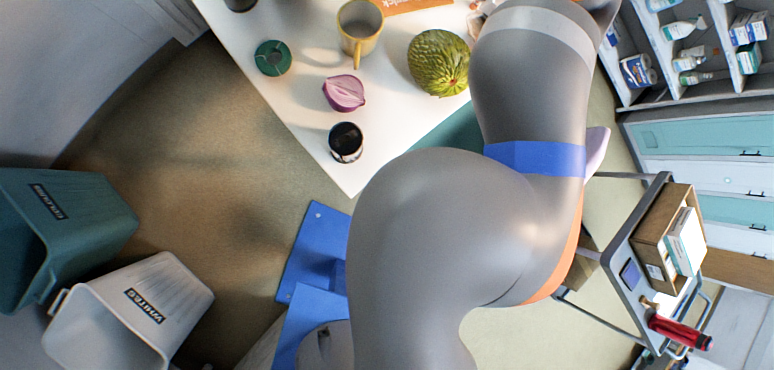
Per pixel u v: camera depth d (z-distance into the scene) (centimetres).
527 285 23.2
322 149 47.4
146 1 35.8
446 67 46.7
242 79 84.4
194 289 75.6
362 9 41.8
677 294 90.4
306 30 42.0
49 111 29.8
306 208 105.7
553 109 25.0
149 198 68.9
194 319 66.9
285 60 39.6
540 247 22.7
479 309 155.6
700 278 120.5
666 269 81.8
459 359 22.7
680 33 127.9
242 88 85.1
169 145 71.8
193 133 76.9
